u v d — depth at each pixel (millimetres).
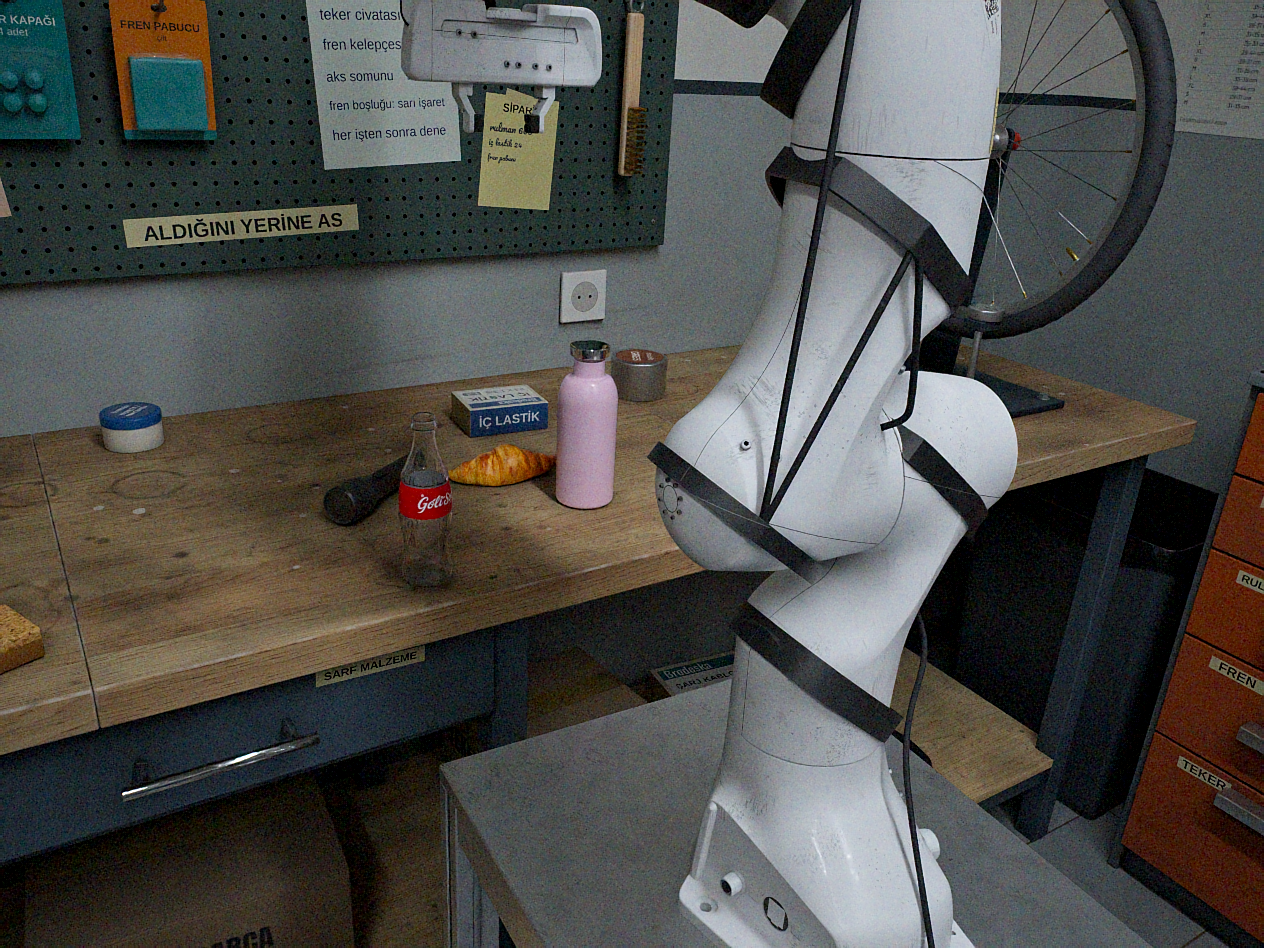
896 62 510
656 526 1168
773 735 675
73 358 1324
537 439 1403
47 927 1170
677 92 1660
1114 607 1895
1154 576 1818
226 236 1348
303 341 1477
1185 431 1629
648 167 1654
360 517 1137
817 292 561
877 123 521
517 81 1000
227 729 943
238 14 1264
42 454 1265
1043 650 2046
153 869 1257
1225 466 2062
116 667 858
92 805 899
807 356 565
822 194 525
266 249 1382
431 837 1635
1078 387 1776
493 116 1484
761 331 592
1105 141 2164
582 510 1197
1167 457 2163
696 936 714
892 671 670
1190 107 2003
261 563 1038
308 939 1288
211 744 940
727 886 706
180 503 1157
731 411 576
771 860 681
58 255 1253
